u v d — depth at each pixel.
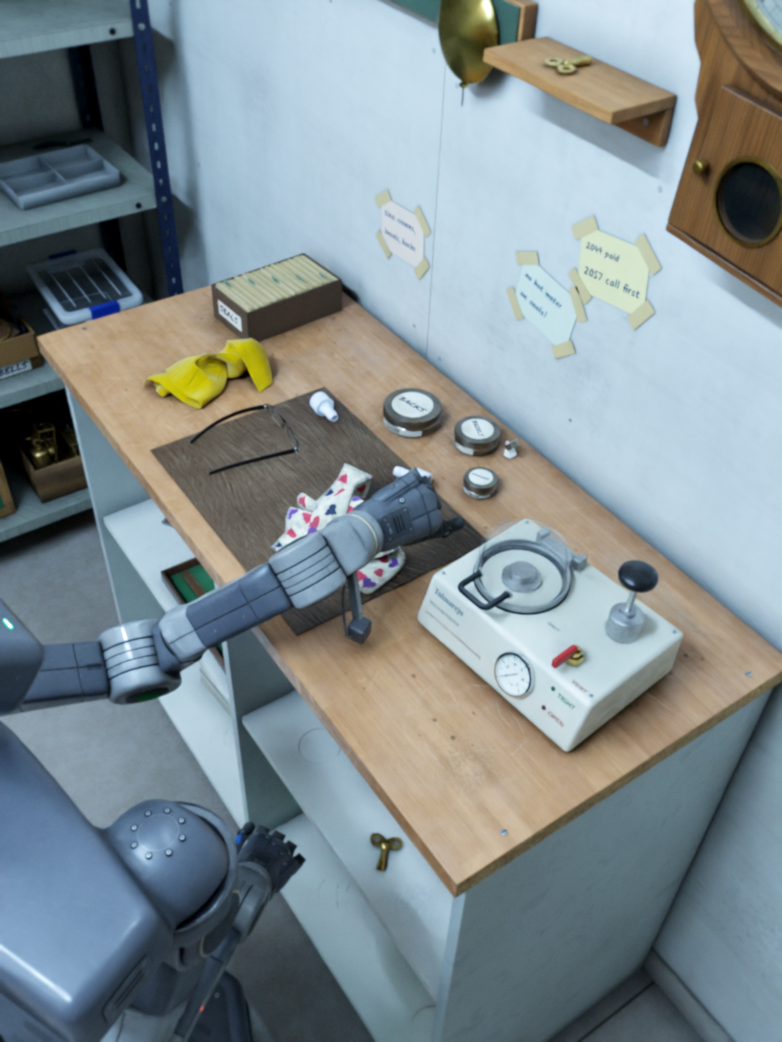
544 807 1.062
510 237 1.378
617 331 1.272
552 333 1.378
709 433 1.206
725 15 0.858
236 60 1.838
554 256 1.318
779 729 1.298
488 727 1.133
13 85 2.200
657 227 1.153
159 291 2.665
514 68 1.113
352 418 1.535
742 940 1.545
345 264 1.785
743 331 1.106
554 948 1.393
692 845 1.503
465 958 1.186
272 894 1.285
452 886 1.007
